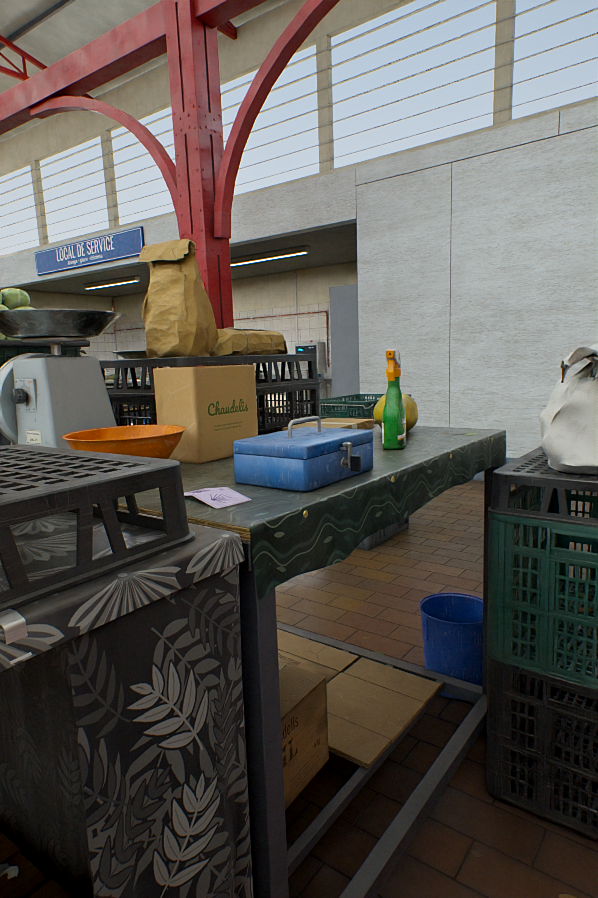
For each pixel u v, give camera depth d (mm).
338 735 1498
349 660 1860
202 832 684
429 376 5130
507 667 1376
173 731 651
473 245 4737
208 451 1234
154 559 632
